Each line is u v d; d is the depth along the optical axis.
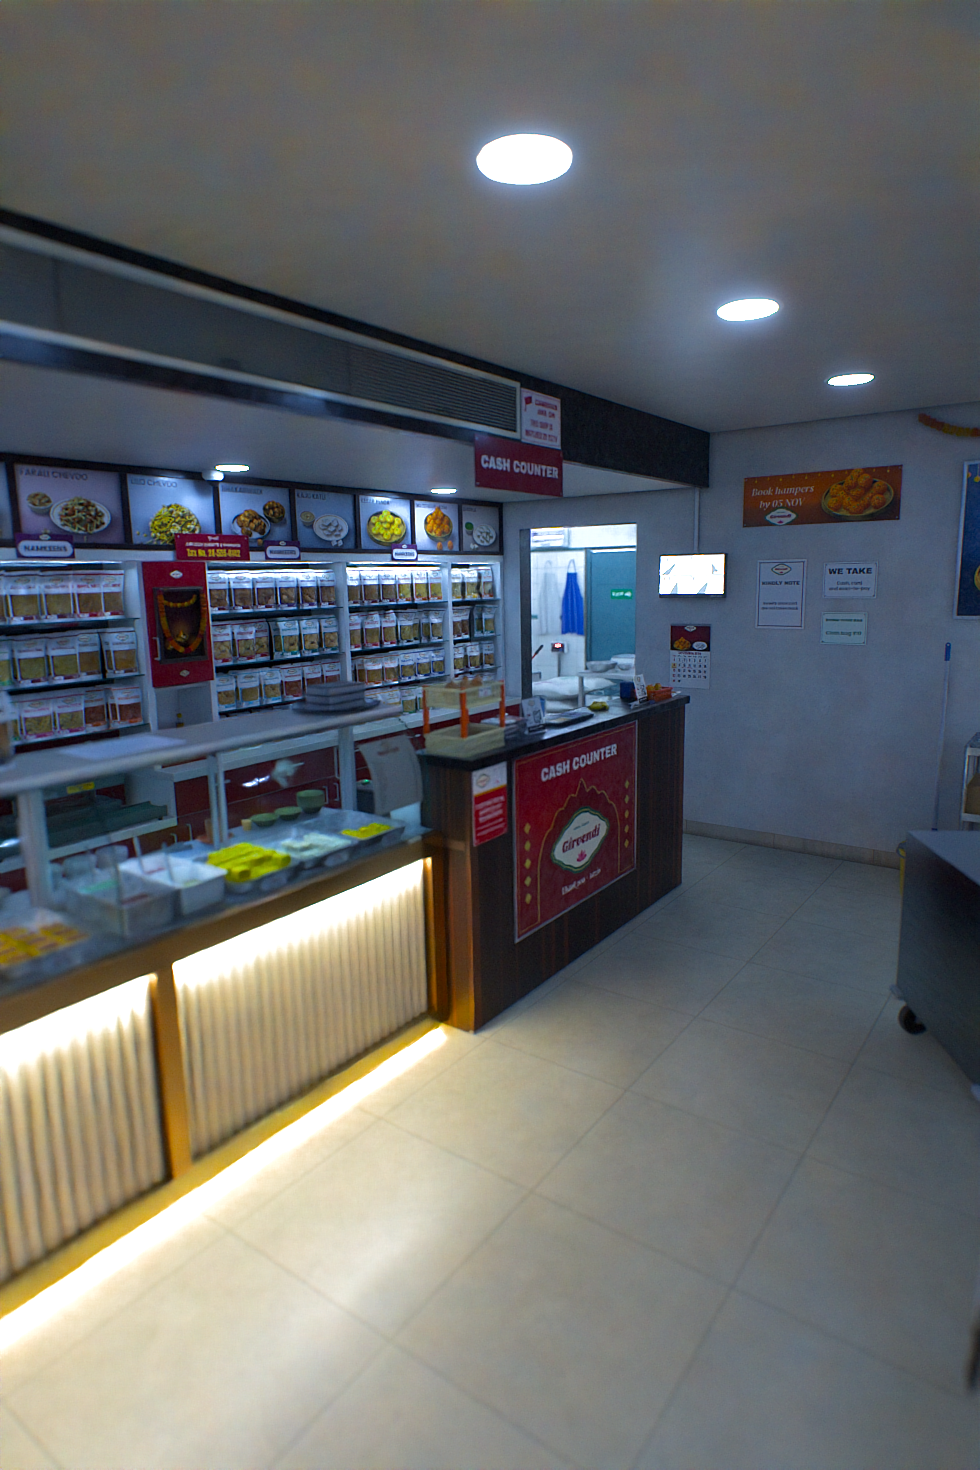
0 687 2.290
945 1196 2.430
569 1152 2.646
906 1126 2.739
